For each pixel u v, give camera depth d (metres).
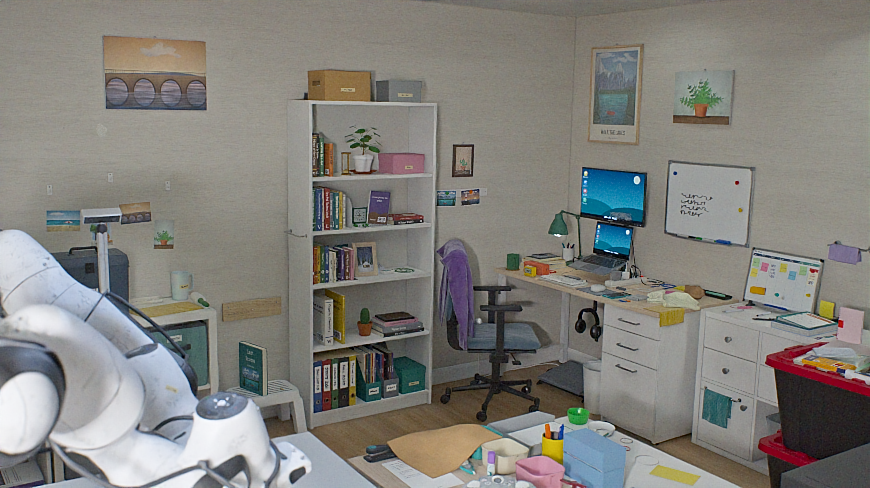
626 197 5.024
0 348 0.711
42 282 1.337
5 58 3.772
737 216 4.638
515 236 5.584
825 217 4.213
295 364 4.695
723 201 4.708
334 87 4.401
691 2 4.764
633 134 5.243
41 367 0.720
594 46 5.484
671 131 4.999
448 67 5.099
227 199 4.443
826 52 4.145
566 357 5.841
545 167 5.644
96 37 3.971
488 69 5.267
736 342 4.207
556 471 2.270
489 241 5.467
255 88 4.442
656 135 5.098
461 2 4.959
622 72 5.279
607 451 2.239
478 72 5.228
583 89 5.598
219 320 4.514
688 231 4.931
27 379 0.701
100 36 3.980
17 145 3.849
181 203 4.310
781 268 4.346
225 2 4.288
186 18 4.191
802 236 4.327
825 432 3.321
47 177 3.939
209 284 4.455
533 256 5.481
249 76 4.414
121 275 3.844
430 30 4.991
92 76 3.986
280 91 4.522
